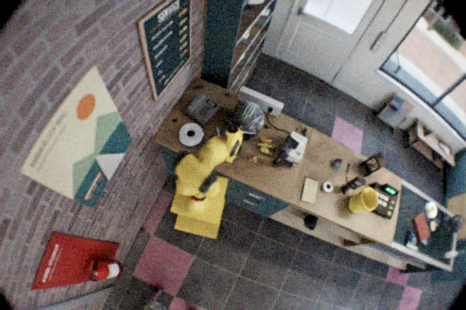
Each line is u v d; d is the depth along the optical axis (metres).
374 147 3.108
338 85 3.381
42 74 0.527
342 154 1.856
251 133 1.616
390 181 1.829
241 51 2.005
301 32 2.862
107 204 1.396
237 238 2.422
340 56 2.898
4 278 0.525
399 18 1.888
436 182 3.080
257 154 1.755
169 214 2.428
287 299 2.215
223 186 1.703
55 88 0.616
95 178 1.131
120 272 1.578
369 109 3.387
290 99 3.198
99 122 0.974
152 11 0.889
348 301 2.241
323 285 2.305
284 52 3.318
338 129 3.122
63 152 0.796
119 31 0.792
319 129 3.072
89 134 0.934
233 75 2.286
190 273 2.223
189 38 1.406
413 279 2.387
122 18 0.757
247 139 1.791
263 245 2.424
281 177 1.710
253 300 2.181
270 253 2.398
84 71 0.724
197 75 1.997
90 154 1.004
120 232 1.807
